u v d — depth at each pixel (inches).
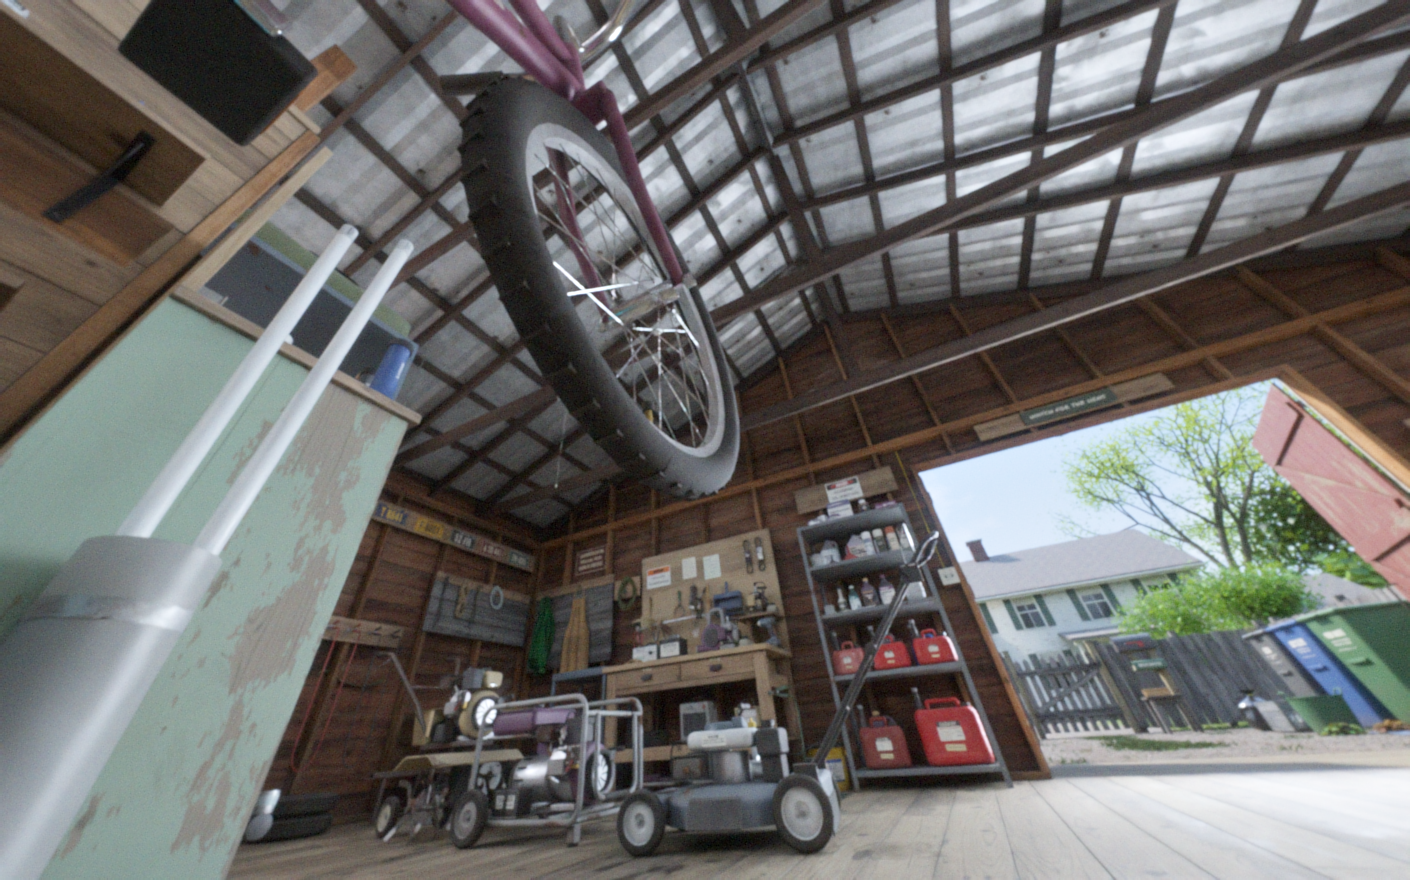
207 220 44.20
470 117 13.32
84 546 17.48
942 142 132.83
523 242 12.18
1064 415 138.08
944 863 47.03
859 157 143.60
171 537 21.78
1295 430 125.20
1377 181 114.04
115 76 41.68
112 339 35.96
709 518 185.46
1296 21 94.17
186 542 22.18
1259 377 121.62
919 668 111.25
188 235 42.39
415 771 126.14
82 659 15.65
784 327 203.39
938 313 183.69
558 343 12.42
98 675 15.80
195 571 18.96
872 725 113.02
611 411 13.44
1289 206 123.87
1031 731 107.22
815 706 133.71
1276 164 111.89
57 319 33.50
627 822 62.18
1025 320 122.67
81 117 35.42
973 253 161.72
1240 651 261.92
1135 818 59.93
